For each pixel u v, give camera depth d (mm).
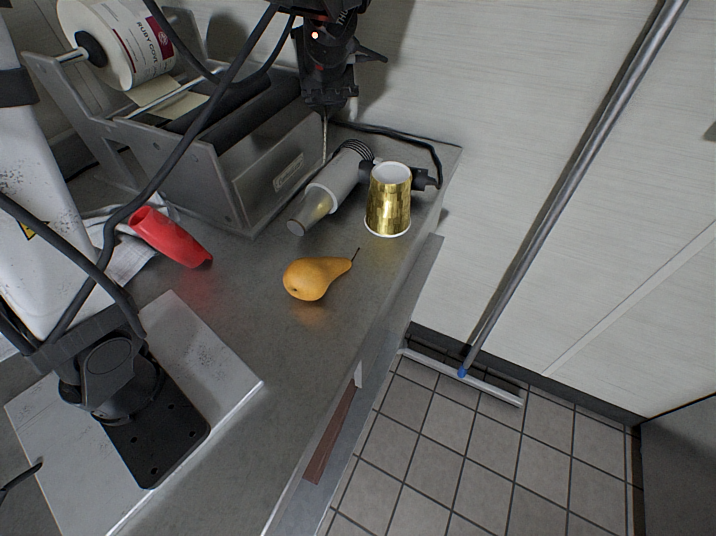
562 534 963
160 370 355
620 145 571
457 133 688
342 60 390
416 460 1089
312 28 338
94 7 446
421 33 589
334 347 399
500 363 1229
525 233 785
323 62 383
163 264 489
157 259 496
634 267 719
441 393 1226
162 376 354
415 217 545
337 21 337
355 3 314
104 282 207
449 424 1158
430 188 593
